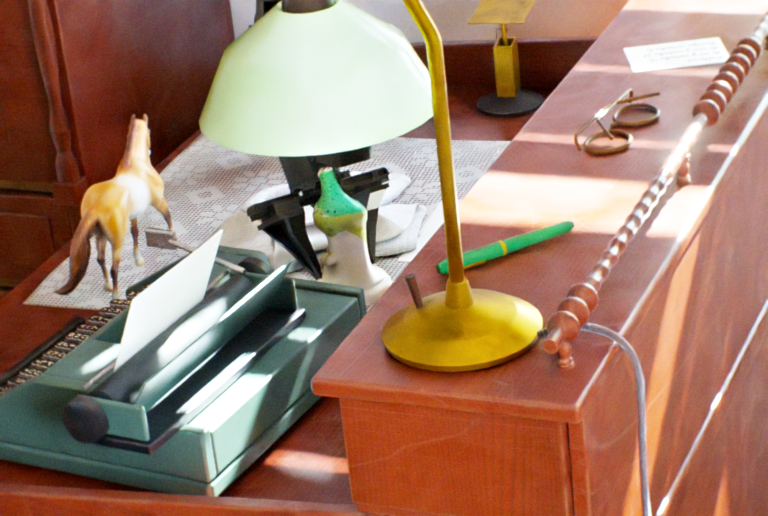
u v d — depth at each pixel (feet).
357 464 5.606
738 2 7.749
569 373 5.398
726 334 6.658
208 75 9.870
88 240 7.468
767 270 7.129
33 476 6.604
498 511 5.499
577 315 5.426
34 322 7.573
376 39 5.331
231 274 6.846
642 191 6.349
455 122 8.863
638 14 7.742
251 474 6.483
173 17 9.521
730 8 7.701
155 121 9.440
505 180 6.524
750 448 7.212
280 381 6.554
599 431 5.459
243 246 7.900
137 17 9.225
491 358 5.448
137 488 6.477
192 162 8.760
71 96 8.778
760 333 7.041
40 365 6.797
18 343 7.437
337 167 7.186
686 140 6.342
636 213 5.911
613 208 6.262
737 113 6.814
